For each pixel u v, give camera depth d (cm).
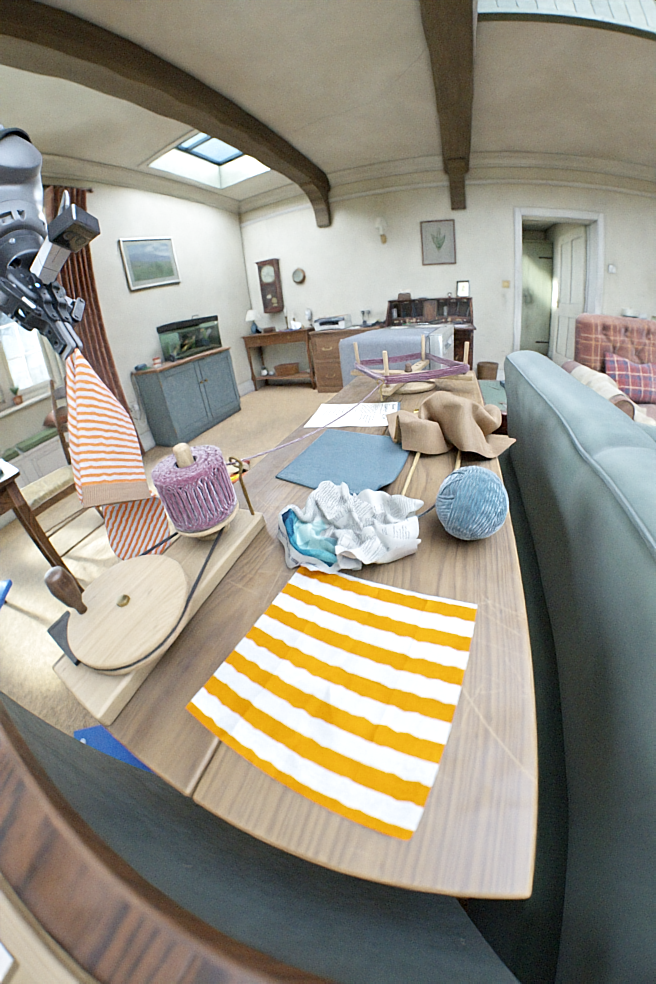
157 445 258.3
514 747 12.4
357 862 7.3
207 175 243.1
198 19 56.4
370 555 27.3
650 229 217.6
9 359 163.4
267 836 8.4
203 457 28.3
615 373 148.3
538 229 438.9
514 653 18.6
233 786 11.0
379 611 23.8
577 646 27.3
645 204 207.3
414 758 12.9
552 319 461.1
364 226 312.1
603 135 156.3
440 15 62.2
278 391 395.1
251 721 15.2
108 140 121.0
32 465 164.5
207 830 13.4
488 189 258.5
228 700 16.4
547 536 46.0
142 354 238.4
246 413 320.7
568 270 329.1
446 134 178.5
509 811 8.9
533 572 52.7
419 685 17.4
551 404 45.0
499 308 313.4
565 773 20.7
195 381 261.0
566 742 23.6
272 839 8.2
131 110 103.1
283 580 27.6
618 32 50.0
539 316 471.4
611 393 116.9
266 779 11.7
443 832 8.5
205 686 17.2
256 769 12.2
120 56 53.8
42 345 193.8
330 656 20.2
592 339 156.0
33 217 17.6
